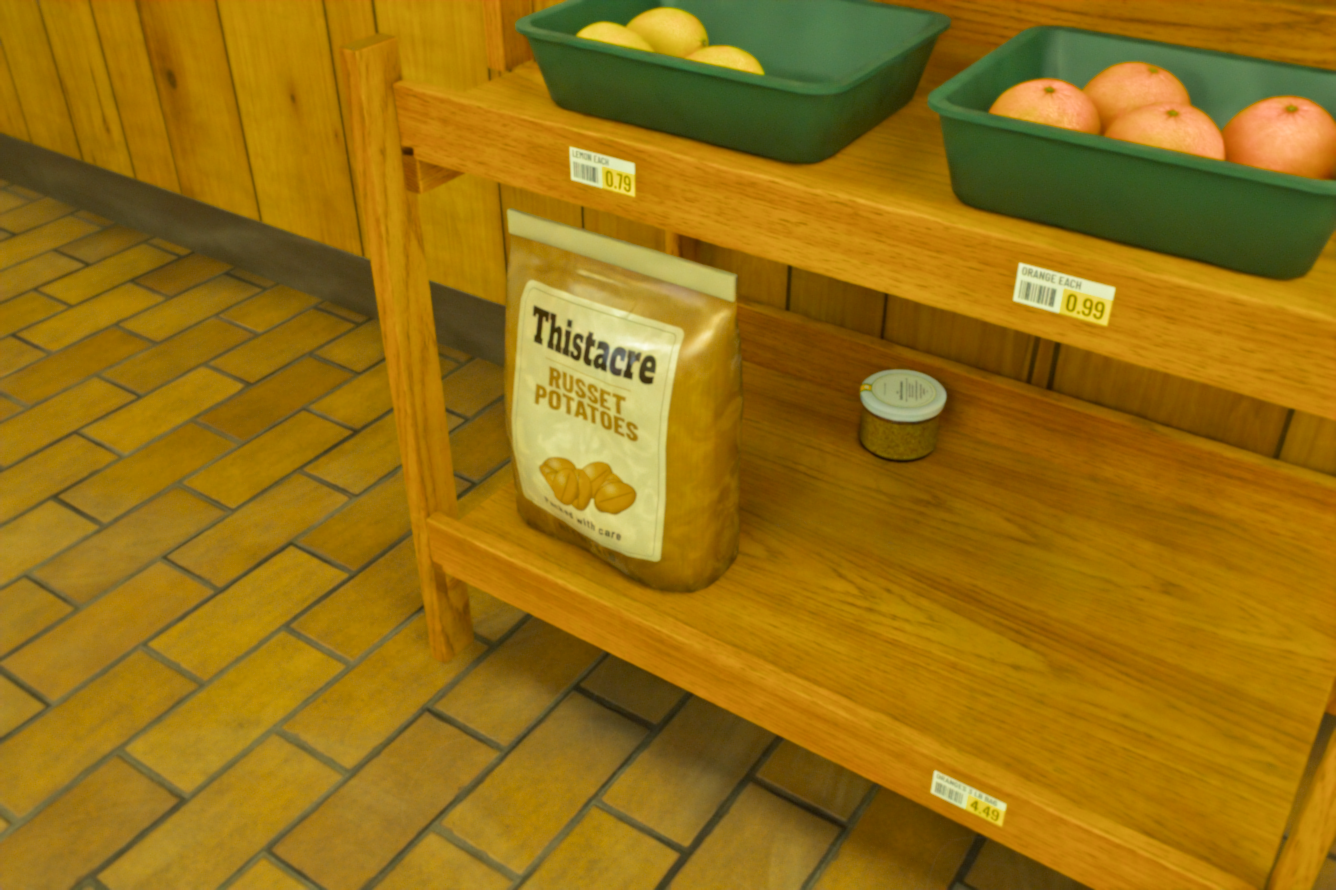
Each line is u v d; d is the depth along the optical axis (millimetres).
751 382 1406
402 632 1307
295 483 1524
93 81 1992
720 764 1158
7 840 1093
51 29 1989
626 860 1072
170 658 1277
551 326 1052
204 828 1102
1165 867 845
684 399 1006
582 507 1093
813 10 1015
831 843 1085
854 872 1060
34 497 1504
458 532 1143
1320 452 1145
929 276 765
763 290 1423
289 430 1620
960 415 1313
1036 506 1214
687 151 835
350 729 1197
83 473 1544
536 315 1060
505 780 1144
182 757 1169
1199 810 914
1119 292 701
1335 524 1137
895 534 1180
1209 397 1181
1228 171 699
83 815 1115
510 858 1074
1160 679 1023
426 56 1549
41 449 1588
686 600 1106
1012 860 1069
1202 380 698
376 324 1850
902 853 1076
